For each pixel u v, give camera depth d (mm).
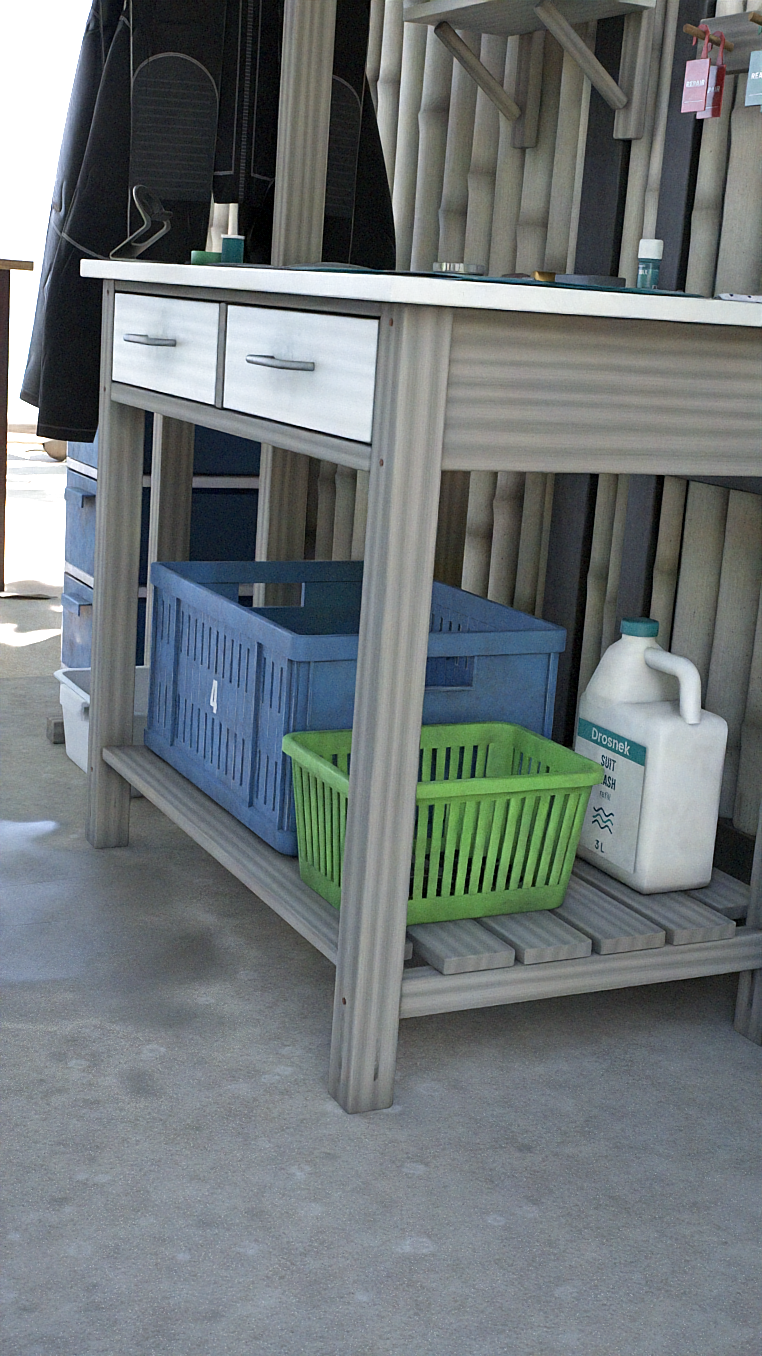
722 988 2062
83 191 2505
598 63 2177
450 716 2006
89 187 2503
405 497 1551
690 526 2187
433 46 2743
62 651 3333
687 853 1918
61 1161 1554
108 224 2518
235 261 2104
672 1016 1969
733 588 2117
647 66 2198
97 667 2355
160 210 2190
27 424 10352
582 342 1610
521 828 1795
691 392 1678
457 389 1563
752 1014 1911
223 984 1968
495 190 2586
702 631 2190
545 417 1611
